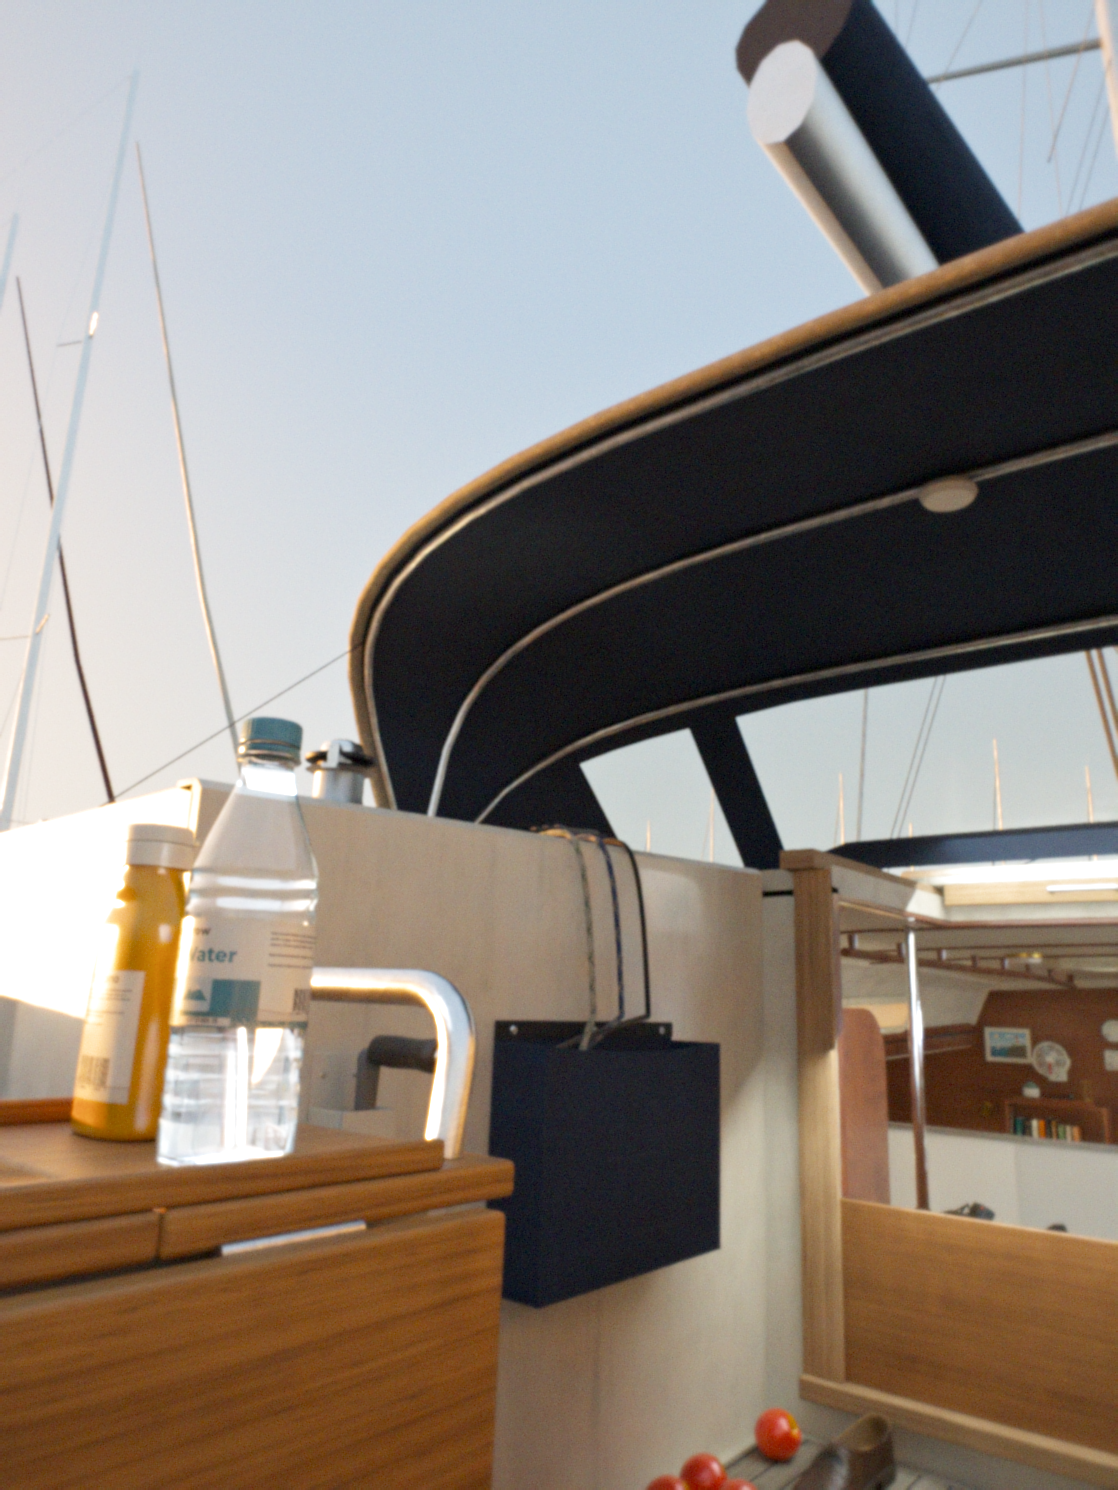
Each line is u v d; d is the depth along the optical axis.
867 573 2.093
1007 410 1.577
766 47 1.493
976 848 2.504
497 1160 0.506
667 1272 1.629
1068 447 1.679
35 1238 0.327
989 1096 5.581
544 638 2.404
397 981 0.565
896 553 2.023
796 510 1.957
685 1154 1.515
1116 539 1.855
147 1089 0.519
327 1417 0.380
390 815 1.290
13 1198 0.325
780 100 1.386
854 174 1.464
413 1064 1.075
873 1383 1.702
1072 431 1.658
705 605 2.287
